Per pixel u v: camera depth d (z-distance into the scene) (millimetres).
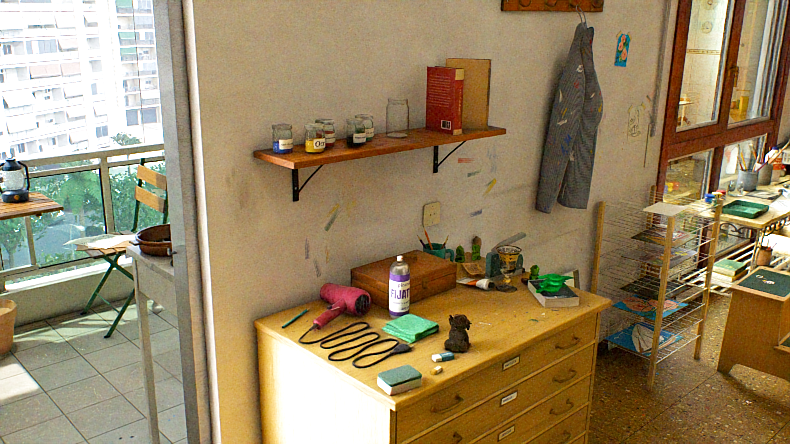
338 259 2306
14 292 3818
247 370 2154
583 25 2788
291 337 1993
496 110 2683
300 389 1996
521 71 2733
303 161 1878
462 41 2476
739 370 3499
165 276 2325
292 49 2013
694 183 7303
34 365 3458
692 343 3778
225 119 1918
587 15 2947
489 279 2337
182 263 2018
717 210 3383
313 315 2137
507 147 2778
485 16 2527
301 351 1935
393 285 2089
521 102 2775
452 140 2255
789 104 4732
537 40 2758
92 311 4074
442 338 1999
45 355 3557
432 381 1768
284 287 2181
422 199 2514
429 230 2575
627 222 3571
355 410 1812
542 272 3143
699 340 3571
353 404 1814
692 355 3646
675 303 3495
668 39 3447
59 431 2927
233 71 1903
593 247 3397
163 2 1812
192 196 1963
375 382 1760
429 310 2184
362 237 2357
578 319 2163
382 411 1727
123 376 3367
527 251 3028
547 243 3119
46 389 3244
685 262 4637
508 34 2634
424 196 2517
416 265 2319
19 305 3849
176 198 1969
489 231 2818
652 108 3489
